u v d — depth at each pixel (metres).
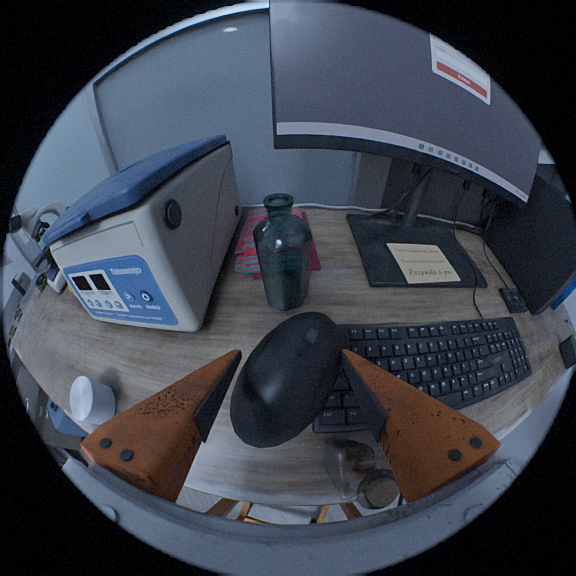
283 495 0.126
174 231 0.169
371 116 0.178
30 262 0.543
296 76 0.144
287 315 0.267
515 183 0.176
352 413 0.170
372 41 0.087
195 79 0.210
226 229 0.319
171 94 0.225
